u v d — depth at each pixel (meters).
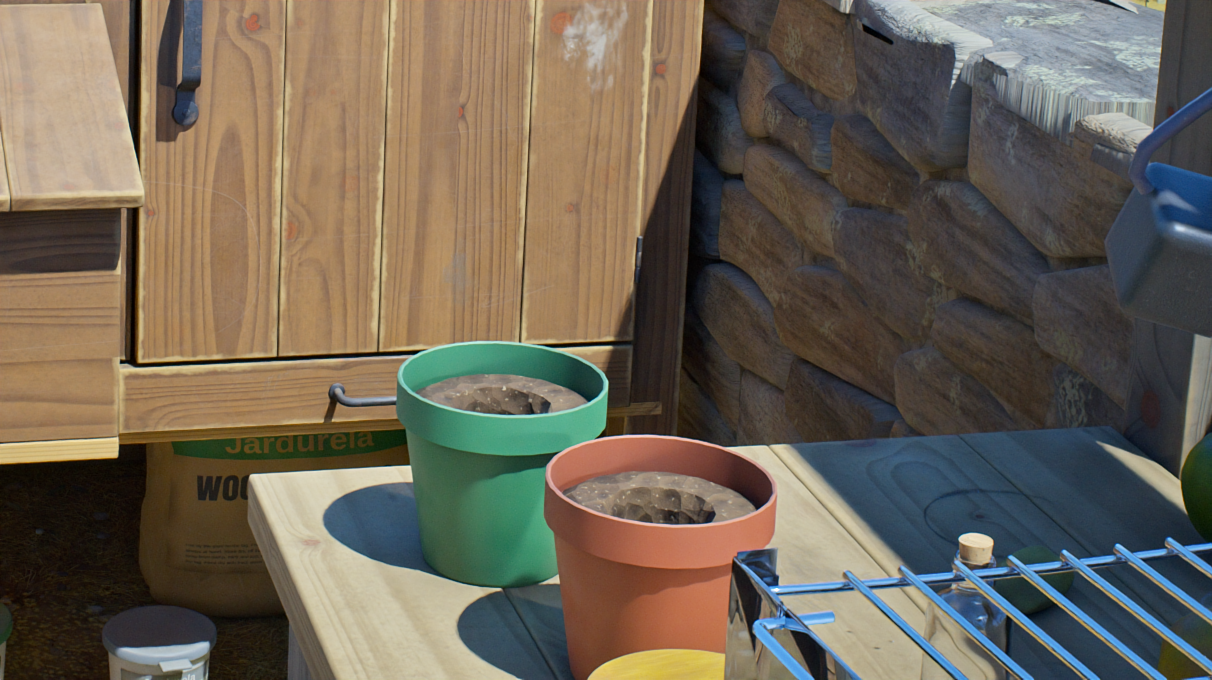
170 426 2.691
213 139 2.634
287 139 2.652
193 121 2.621
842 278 2.515
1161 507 1.500
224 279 2.669
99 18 2.562
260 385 2.703
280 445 3.184
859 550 1.428
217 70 2.619
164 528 3.216
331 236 2.685
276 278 2.682
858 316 2.477
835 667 0.788
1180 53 1.544
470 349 1.431
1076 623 1.350
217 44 2.614
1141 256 0.519
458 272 2.725
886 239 2.406
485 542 1.356
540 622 1.330
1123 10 2.379
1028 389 2.146
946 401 2.282
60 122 2.385
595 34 2.701
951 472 1.539
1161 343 1.571
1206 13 1.515
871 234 2.432
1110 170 1.971
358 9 2.638
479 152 2.701
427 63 2.667
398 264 2.708
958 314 2.237
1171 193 0.521
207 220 2.651
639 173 2.746
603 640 1.238
